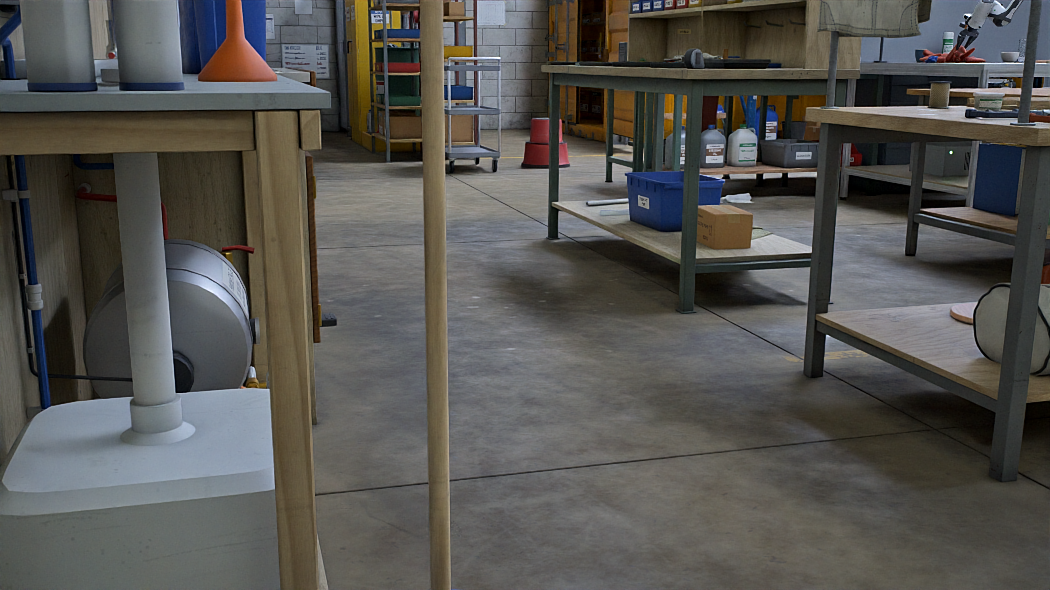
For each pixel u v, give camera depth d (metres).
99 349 1.873
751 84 3.799
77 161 2.279
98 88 1.226
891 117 2.630
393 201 6.929
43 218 2.014
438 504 1.135
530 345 3.476
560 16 13.017
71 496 1.267
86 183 2.391
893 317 3.047
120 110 1.080
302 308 1.179
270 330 1.174
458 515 2.184
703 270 3.912
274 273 1.161
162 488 1.294
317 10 12.932
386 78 9.308
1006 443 2.343
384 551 2.023
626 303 4.076
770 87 3.822
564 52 12.917
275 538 1.340
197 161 2.490
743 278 4.549
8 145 1.070
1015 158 4.792
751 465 2.459
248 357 1.969
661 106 5.510
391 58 10.448
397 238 5.516
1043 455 2.528
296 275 1.169
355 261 4.891
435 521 1.139
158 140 1.108
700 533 2.106
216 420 1.515
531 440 2.613
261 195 1.140
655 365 3.255
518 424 2.727
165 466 1.344
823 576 1.933
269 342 1.178
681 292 3.923
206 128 1.118
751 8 4.357
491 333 3.625
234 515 1.313
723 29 4.624
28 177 1.889
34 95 1.054
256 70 1.585
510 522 2.152
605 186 7.785
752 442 2.606
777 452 2.540
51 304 2.044
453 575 1.931
